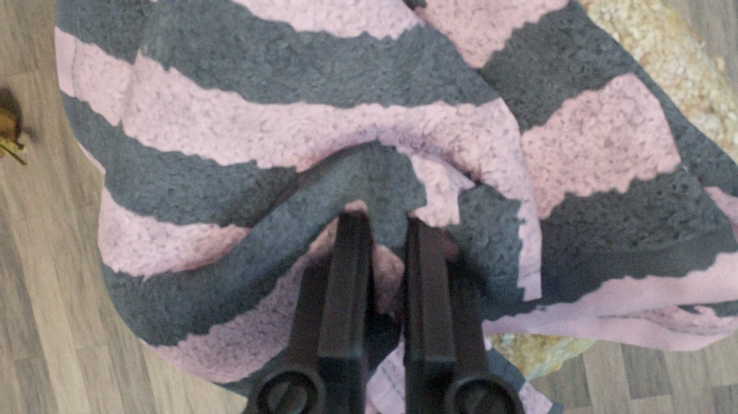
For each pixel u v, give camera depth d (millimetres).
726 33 226
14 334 271
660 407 243
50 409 273
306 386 81
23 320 270
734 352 237
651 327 128
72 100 155
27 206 264
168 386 266
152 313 120
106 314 265
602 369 244
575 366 245
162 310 118
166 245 125
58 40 147
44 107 259
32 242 266
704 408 241
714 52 227
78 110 155
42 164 262
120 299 127
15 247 267
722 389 239
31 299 269
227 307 112
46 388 272
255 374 129
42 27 256
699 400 241
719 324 119
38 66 257
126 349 266
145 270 126
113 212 124
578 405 246
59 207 263
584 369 245
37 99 259
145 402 268
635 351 242
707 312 118
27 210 265
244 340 117
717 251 93
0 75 260
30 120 260
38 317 269
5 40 258
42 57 257
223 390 263
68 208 262
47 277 267
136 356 266
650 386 242
